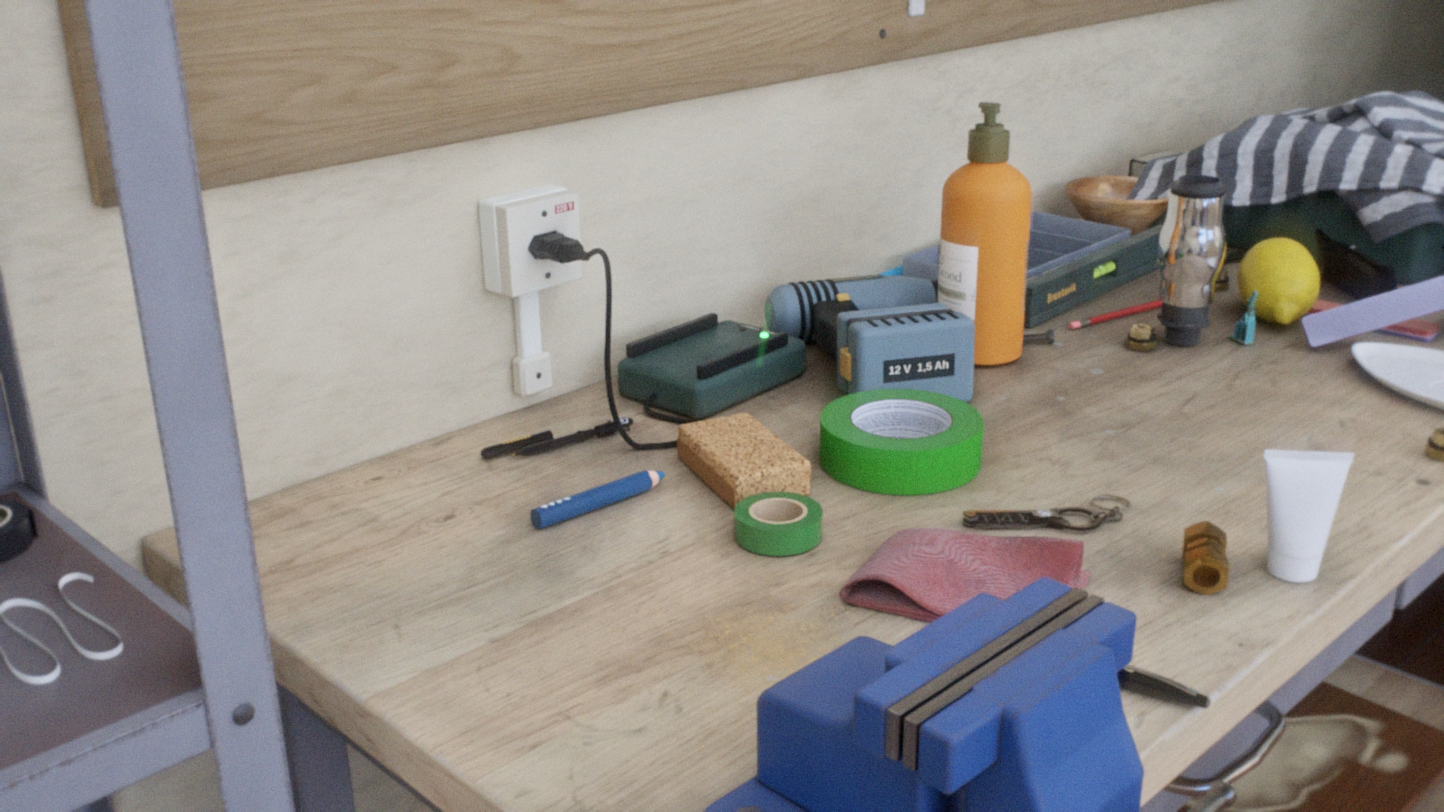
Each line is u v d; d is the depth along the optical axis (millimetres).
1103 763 628
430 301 1156
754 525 986
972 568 940
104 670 735
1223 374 1297
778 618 910
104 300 969
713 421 1136
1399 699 1926
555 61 1162
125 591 812
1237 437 1165
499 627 905
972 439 1081
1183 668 850
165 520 1042
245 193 1021
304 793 1075
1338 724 1850
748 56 1314
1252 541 998
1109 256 1508
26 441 923
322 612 925
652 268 1319
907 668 625
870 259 1542
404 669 861
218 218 1011
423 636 896
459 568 978
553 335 1256
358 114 1050
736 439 1103
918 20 1472
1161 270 1347
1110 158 1837
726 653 873
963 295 1299
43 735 683
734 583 953
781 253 1439
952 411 1129
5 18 881
